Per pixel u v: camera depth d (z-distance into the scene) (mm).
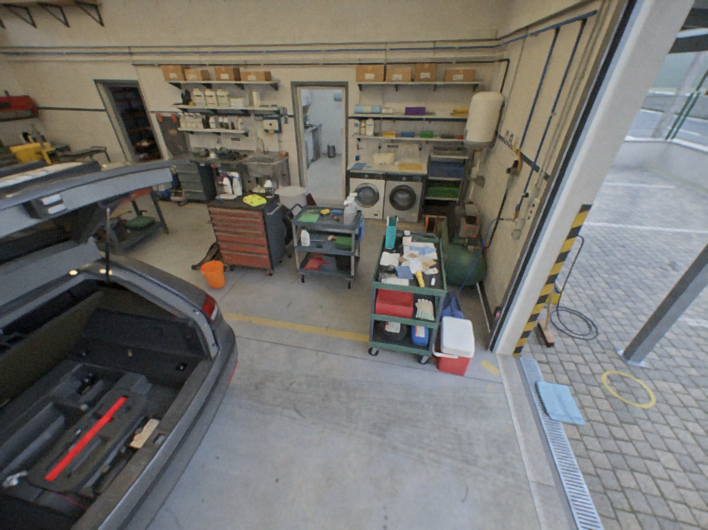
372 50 4462
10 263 1272
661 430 2219
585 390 2487
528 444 2129
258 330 3069
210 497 1873
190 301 1855
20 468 1604
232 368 2120
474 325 3118
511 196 2884
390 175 4876
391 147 5201
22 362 1379
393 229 2644
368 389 2495
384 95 4803
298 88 5094
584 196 1930
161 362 1955
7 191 773
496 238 3187
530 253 2235
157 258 4267
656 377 2596
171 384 1897
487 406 2367
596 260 4185
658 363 2717
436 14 4146
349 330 3063
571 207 1982
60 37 5438
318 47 4649
